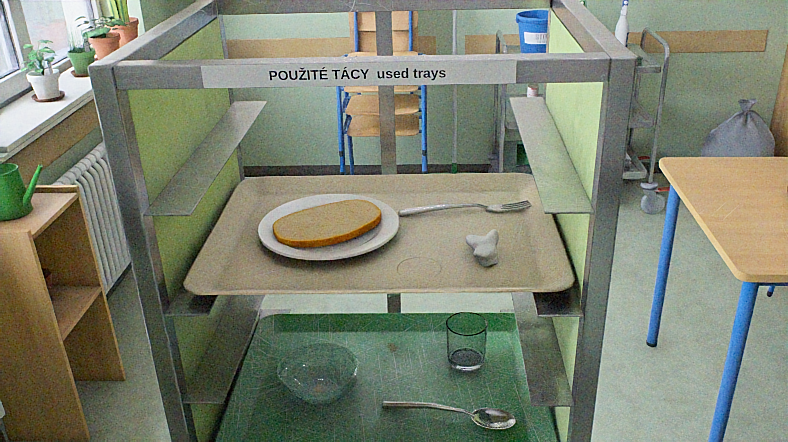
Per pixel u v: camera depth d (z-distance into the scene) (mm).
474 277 872
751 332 2875
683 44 3967
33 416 2390
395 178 1113
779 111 4042
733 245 1964
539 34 3582
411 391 1077
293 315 1238
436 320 1222
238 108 1088
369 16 3829
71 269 2500
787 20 3891
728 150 3844
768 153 3829
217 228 974
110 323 2599
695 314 2997
